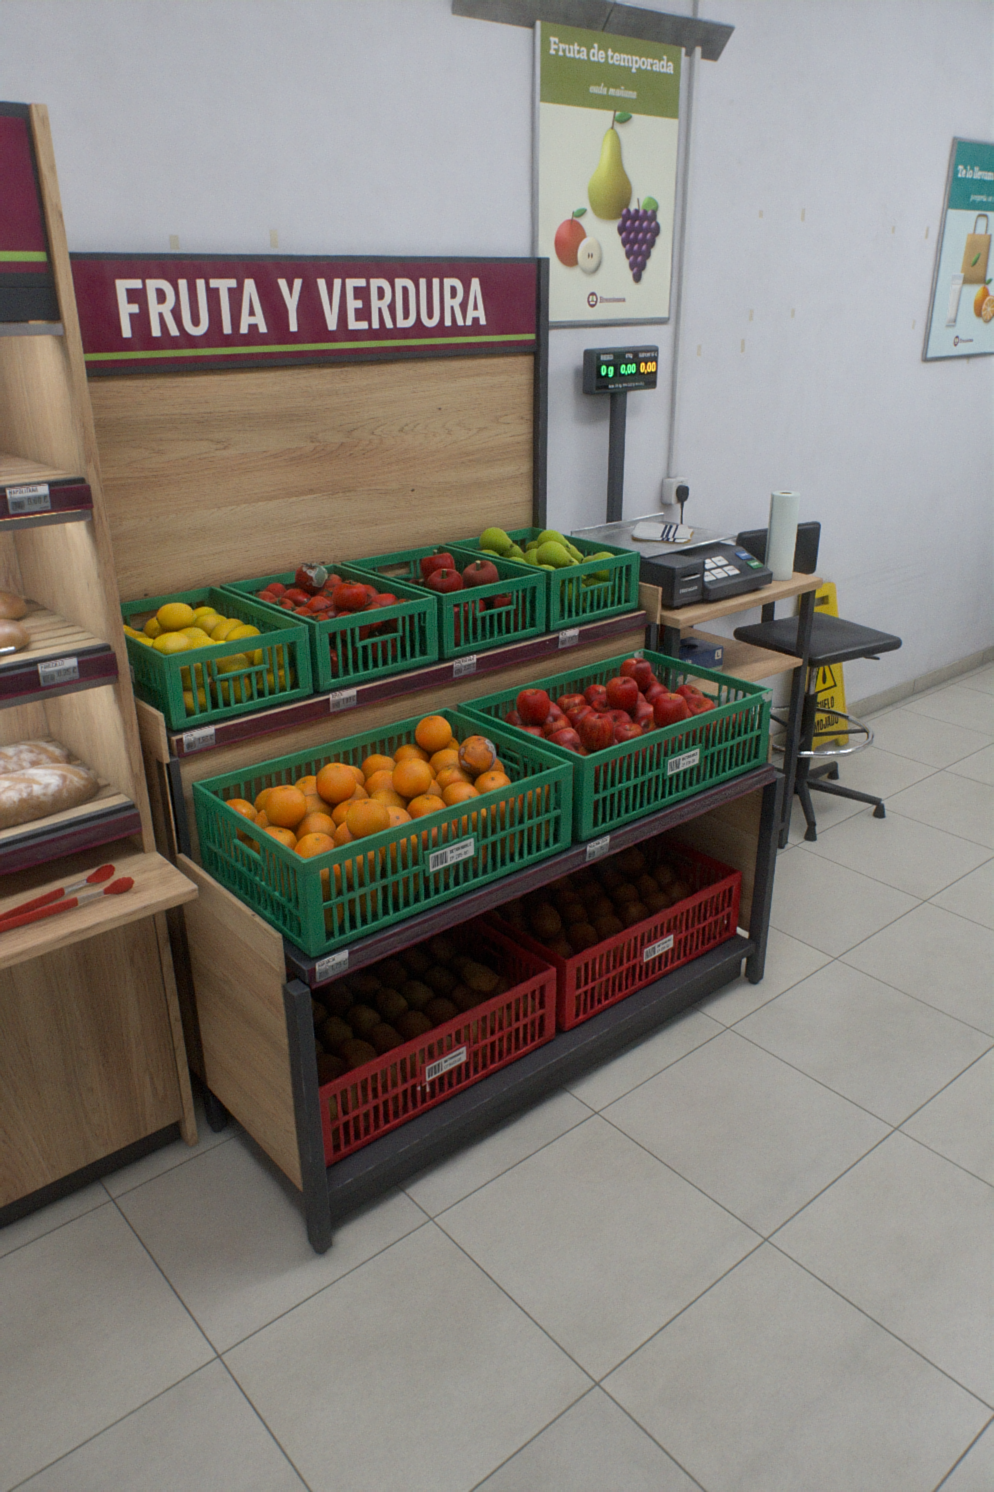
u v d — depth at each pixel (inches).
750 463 139.89
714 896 104.18
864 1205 83.78
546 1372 71.11
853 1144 89.70
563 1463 65.62
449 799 81.91
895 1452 66.12
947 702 183.30
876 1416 68.22
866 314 146.42
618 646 106.62
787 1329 73.91
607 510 122.84
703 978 103.53
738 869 108.34
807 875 130.30
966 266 157.70
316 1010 91.50
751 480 141.06
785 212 130.02
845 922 120.71
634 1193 85.02
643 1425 67.77
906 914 122.15
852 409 150.84
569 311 112.51
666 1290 76.83
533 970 100.15
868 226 141.06
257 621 91.53
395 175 95.87
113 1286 77.42
